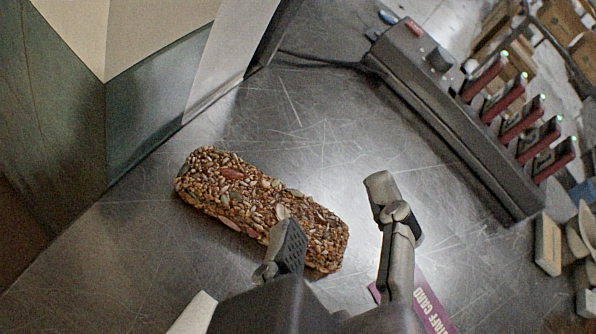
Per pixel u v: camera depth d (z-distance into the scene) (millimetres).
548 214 497
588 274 478
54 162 284
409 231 123
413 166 397
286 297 66
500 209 436
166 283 202
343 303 244
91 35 125
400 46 415
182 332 170
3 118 372
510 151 421
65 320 162
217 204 224
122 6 115
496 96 422
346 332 77
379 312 77
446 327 266
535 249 430
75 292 173
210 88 266
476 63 2274
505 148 415
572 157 367
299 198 247
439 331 261
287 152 289
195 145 257
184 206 232
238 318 67
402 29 442
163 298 197
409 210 128
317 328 66
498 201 442
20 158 438
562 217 519
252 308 68
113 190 215
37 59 176
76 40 134
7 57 219
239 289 220
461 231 381
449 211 388
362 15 520
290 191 246
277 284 71
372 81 442
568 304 417
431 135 441
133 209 215
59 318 160
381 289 101
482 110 438
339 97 400
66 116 193
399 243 114
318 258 233
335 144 315
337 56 438
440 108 425
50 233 827
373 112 412
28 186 561
